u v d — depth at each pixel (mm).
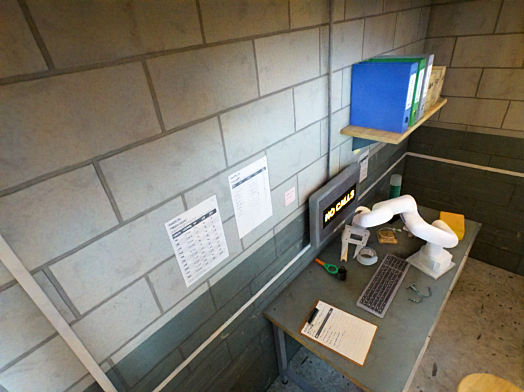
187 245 1012
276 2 986
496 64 1926
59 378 810
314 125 1379
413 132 2474
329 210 1536
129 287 890
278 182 1300
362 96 1492
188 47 803
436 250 1576
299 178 1418
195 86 854
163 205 894
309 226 1640
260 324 1557
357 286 1592
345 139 1654
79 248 746
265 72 1045
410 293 1518
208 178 995
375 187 2260
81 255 754
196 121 893
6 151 585
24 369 735
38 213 657
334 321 1424
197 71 845
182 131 867
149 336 1007
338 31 1299
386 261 1690
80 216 724
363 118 1543
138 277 903
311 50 1199
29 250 665
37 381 768
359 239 1514
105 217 772
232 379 1509
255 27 952
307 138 1367
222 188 1057
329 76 1306
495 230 2388
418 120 1573
